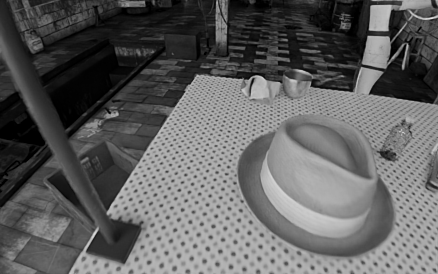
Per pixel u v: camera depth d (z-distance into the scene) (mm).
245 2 6219
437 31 2653
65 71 2731
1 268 961
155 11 5173
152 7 5540
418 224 360
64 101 2740
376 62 829
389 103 665
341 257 303
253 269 312
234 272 308
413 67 2820
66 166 222
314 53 3182
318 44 3507
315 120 414
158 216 373
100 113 1957
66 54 3069
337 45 3513
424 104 669
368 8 3504
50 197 1287
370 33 818
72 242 1090
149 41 3457
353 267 311
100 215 281
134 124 1842
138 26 4145
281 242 342
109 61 3489
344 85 2444
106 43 3453
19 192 1302
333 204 315
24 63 160
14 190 1292
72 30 3825
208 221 368
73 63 2874
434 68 2462
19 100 2206
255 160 469
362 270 308
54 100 2588
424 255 319
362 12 3752
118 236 327
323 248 331
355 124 578
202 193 410
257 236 349
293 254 328
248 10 5357
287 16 4981
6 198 1243
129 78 2415
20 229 1122
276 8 5669
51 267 989
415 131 561
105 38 3452
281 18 4802
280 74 2607
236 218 373
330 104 650
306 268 312
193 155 483
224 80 750
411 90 2422
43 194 1301
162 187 418
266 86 631
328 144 349
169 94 2215
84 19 4051
